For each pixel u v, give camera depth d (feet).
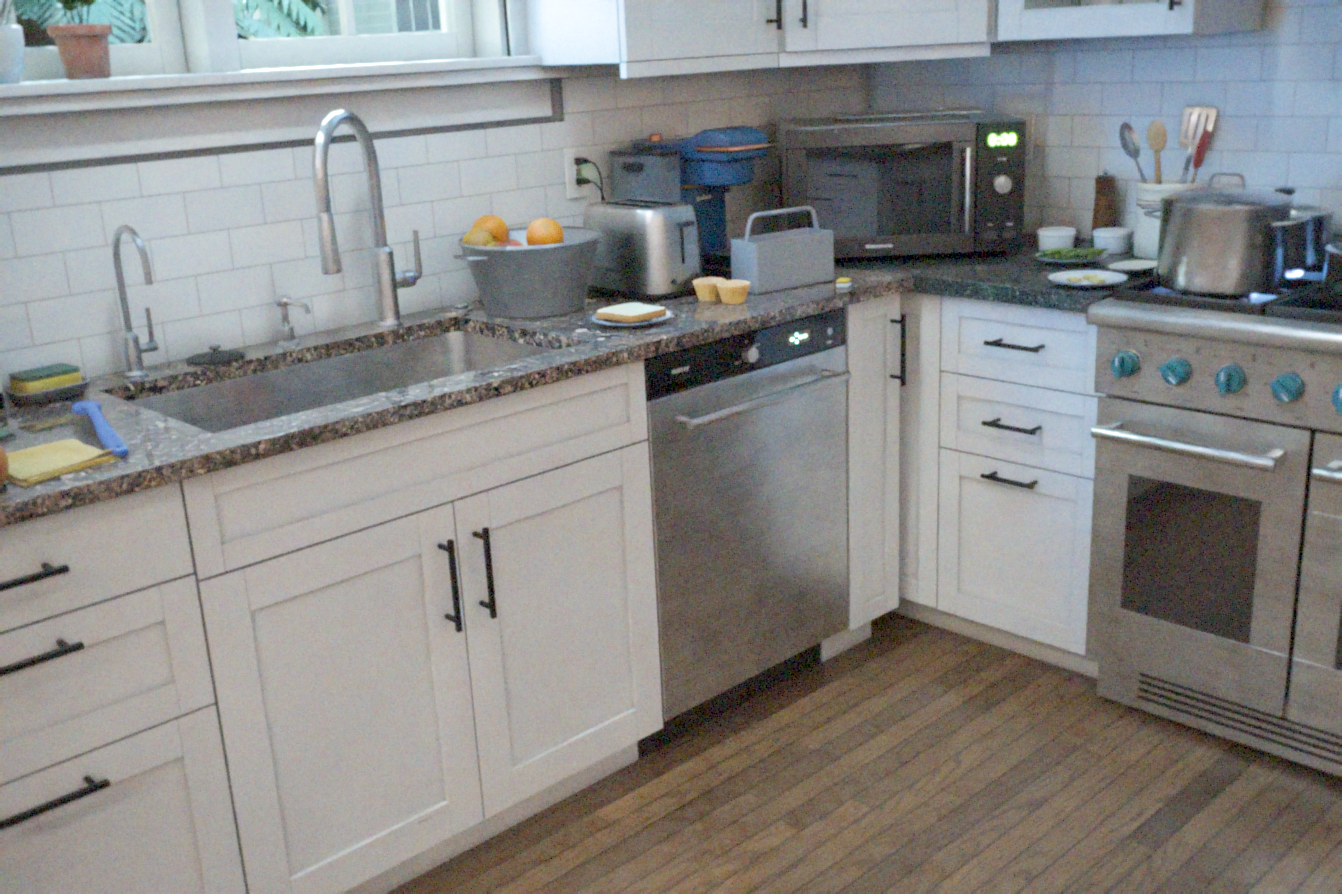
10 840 5.992
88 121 7.478
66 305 7.598
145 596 6.199
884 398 9.981
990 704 9.701
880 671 10.280
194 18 7.959
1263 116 9.724
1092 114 10.671
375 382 8.688
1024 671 10.169
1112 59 10.444
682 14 9.077
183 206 7.965
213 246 8.139
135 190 7.751
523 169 9.653
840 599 10.027
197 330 8.165
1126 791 8.528
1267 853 7.832
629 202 9.505
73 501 5.772
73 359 7.680
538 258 8.616
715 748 9.283
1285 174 9.709
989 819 8.299
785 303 8.931
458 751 7.686
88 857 6.264
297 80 8.183
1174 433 8.509
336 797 7.183
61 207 7.483
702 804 8.612
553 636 8.077
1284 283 8.457
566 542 8.012
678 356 8.361
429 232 9.195
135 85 7.480
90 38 7.343
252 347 8.367
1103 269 9.591
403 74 8.682
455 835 8.155
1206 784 8.563
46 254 7.472
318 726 7.022
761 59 9.659
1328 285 7.976
